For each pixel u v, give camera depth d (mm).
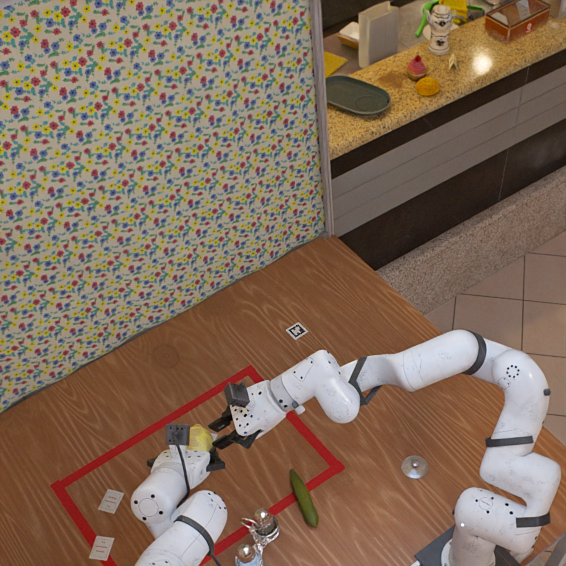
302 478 1885
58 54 1433
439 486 1872
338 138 2213
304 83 1884
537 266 3425
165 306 2115
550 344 3185
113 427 1966
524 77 2533
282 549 1784
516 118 2691
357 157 2304
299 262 2278
